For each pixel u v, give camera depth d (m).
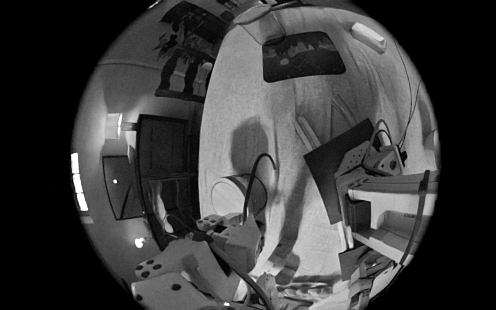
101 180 0.499
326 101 0.206
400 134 0.104
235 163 0.344
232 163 0.350
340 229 0.170
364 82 0.143
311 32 0.176
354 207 0.060
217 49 1.568
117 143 0.765
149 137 0.957
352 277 0.089
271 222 0.291
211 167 0.387
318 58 0.193
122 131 0.813
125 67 0.446
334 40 0.149
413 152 0.076
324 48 0.175
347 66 0.157
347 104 0.160
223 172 0.368
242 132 0.327
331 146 0.181
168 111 1.430
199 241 0.059
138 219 1.040
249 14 0.132
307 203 0.241
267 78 0.275
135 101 0.883
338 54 0.159
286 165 0.266
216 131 0.369
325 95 0.205
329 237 0.206
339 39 0.138
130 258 0.570
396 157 0.068
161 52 0.724
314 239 0.226
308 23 0.168
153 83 1.039
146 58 0.659
